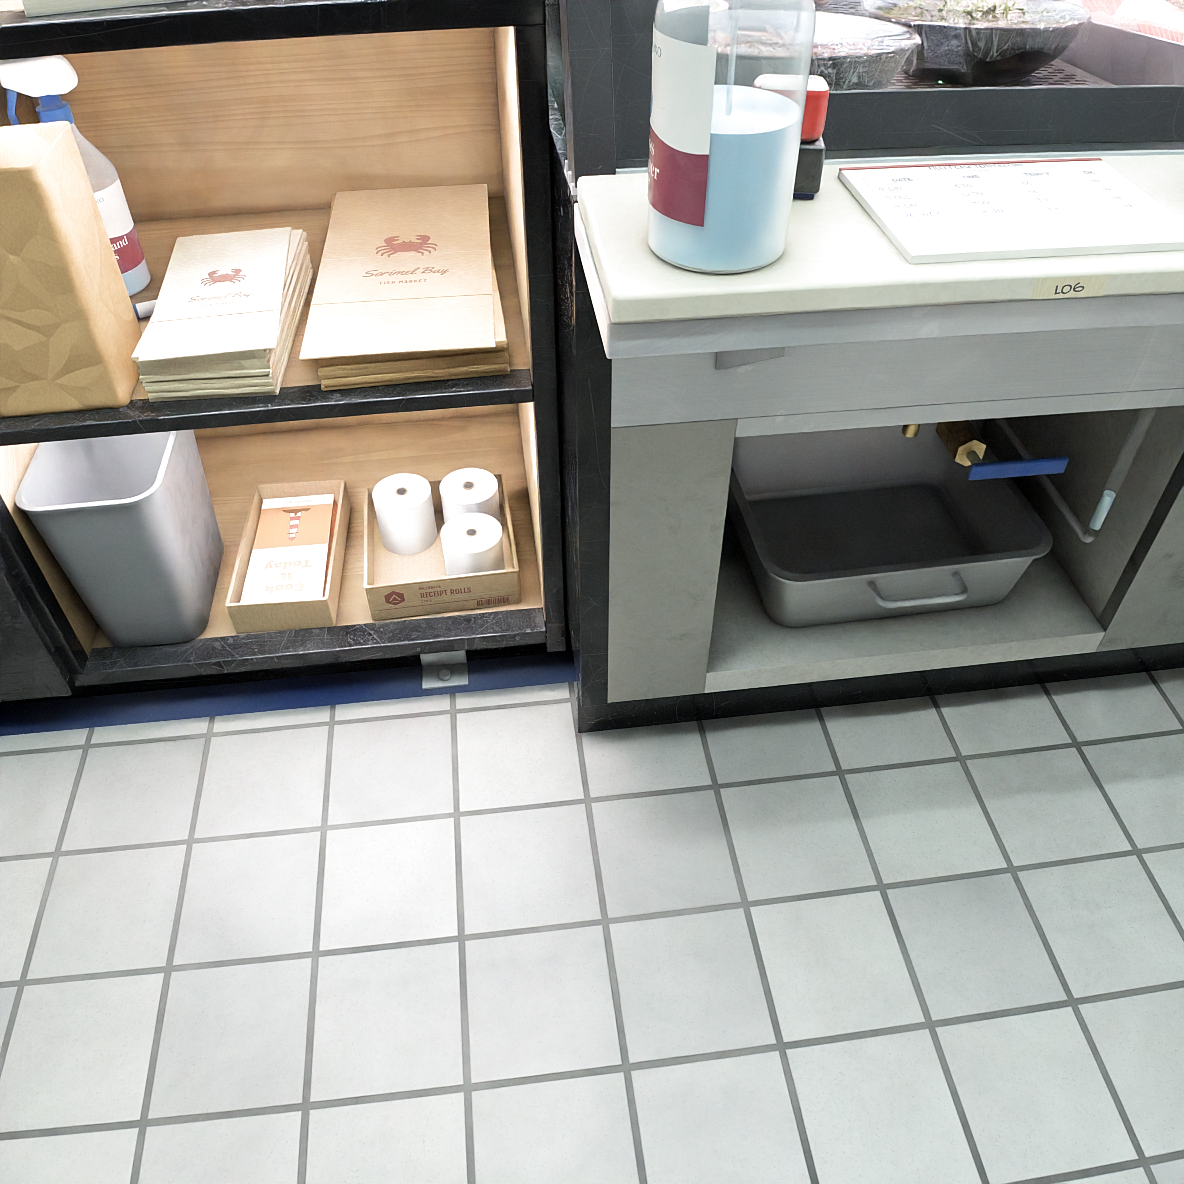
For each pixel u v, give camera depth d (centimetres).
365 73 117.4
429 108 121.3
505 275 114.2
